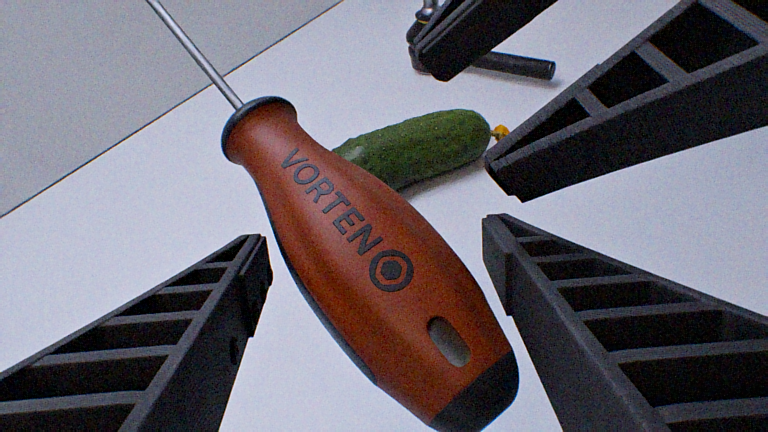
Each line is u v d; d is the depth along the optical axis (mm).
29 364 68
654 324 68
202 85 600
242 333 93
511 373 93
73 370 68
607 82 83
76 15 469
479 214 415
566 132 81
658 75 77
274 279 385
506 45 616
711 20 77
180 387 65
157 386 61
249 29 633
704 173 427
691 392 60
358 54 632
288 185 106
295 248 102
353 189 103
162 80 557
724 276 353
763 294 340
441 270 96
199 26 575
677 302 74
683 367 59
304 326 353
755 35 70
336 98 563
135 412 56
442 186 444
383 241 97
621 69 82
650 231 387
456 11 110
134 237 431
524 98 531
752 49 69
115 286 394
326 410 308
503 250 95
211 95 591
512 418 295
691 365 59
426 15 552
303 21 704
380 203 101
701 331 69
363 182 106
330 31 686
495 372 90
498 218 110
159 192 471
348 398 312
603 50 587
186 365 67
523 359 321
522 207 417
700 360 59
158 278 396
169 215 447
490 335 94
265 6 643
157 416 58
